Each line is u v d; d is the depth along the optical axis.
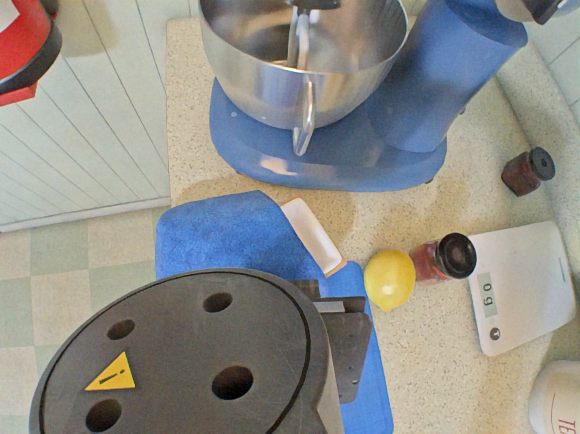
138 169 0.961
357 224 0.397
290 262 0.317
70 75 0.518
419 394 0.343
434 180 0.430
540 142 0.454
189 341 0.056
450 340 0.367
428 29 0.269
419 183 0.399
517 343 0.357
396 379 0.347
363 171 0.380
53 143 0.708
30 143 0.676
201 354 0.052
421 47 0.288
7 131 0.602
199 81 0.432
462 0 0.199
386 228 0.400
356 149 0.387
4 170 0.747
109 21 0.434
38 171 0.810
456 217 0.418
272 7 0.349
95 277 1.179
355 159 0.382
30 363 1.035
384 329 0.363
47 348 1.066
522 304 0.374
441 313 0.376
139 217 1.273
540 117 0.443
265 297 0.065
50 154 0.749
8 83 0.307
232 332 0.056
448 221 0.414
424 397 0.343
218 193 0.388
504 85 0.506
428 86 0.307
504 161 0.461
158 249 0.364
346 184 0.380
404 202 0.414
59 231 1.210
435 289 0.384
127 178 1.003
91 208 1.174
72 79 0.530
